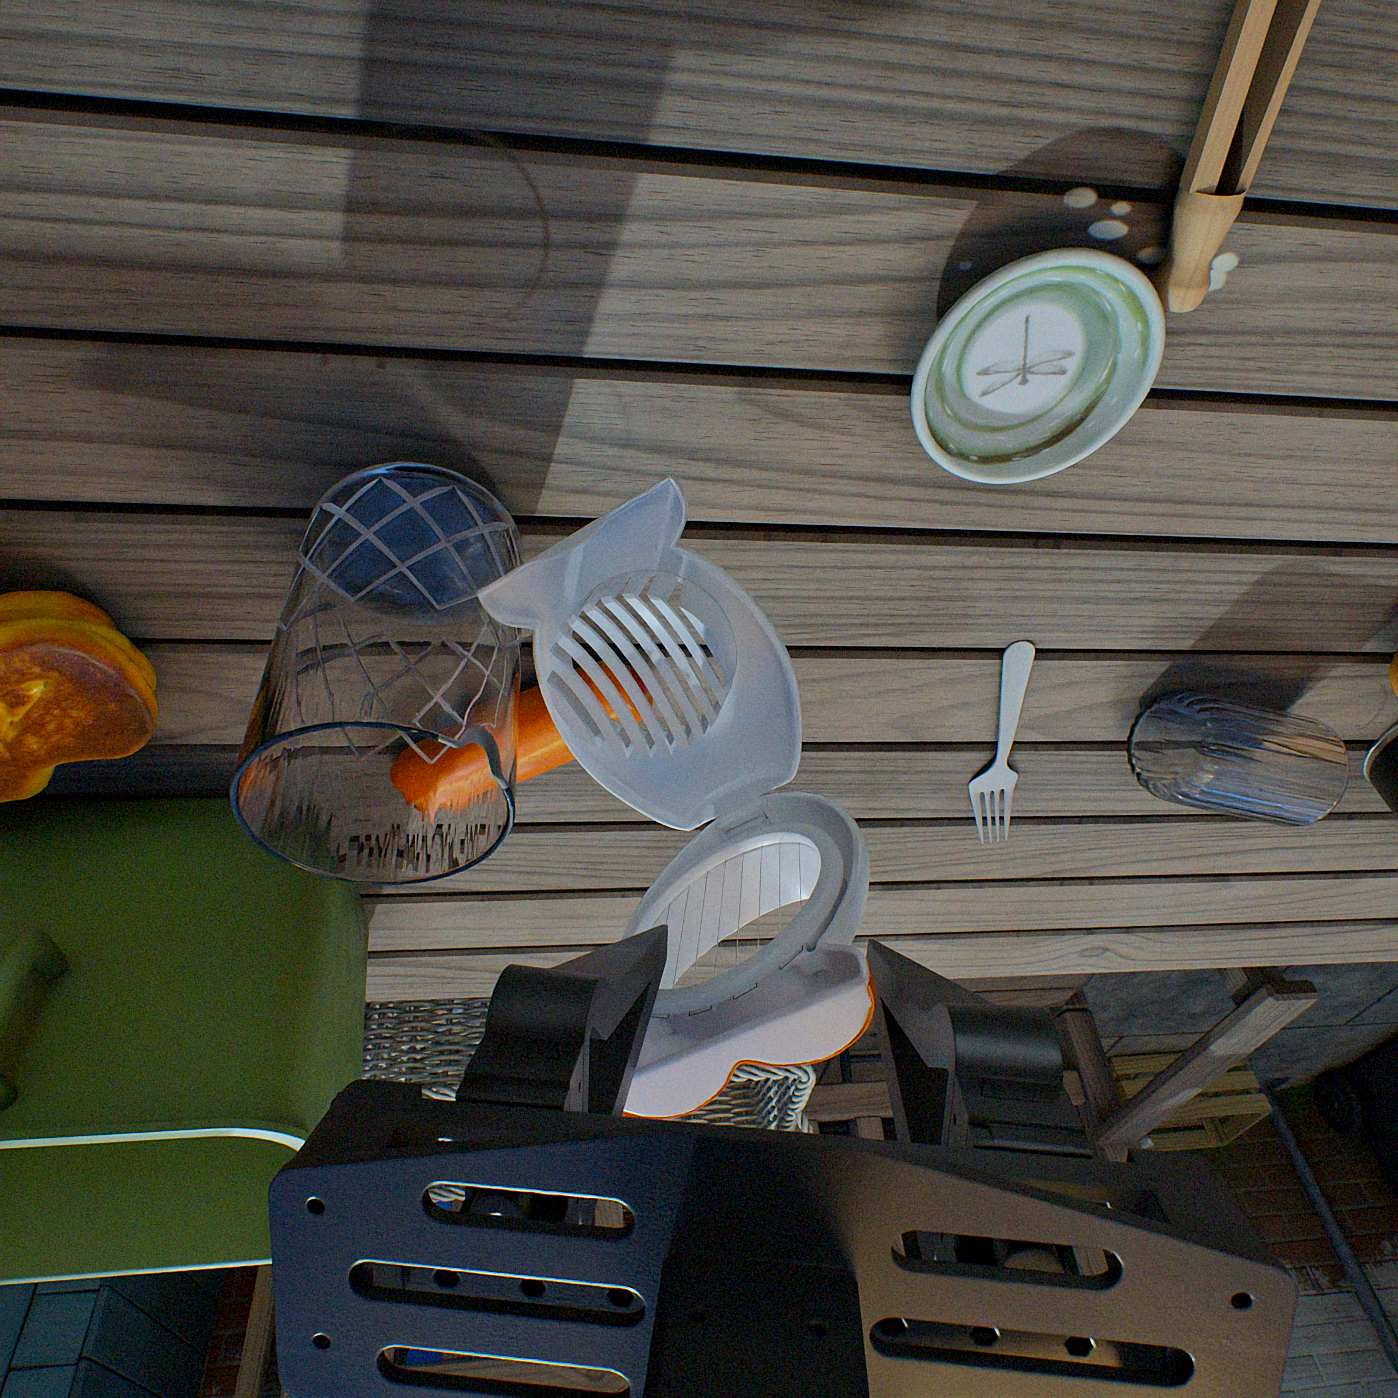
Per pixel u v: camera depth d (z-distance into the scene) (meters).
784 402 0.387
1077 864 0.676
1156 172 0.335
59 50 0.280
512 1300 0.162
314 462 0.386
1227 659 0.532
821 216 0.334
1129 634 0.506
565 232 0.330
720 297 0.352
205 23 0.279
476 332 0.353
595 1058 0.217
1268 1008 1.127
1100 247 0.352
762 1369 0.121
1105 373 0.378
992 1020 0.177
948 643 0.498
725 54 0.297
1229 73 0.302
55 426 0.365
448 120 0.303
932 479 0.421
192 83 0.289
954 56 0.303
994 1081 0.171
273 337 0.348
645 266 0.341
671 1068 0.231
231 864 0.495
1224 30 0.305
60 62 0.282
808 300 0.356
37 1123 0.392
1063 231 0.347
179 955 0.454
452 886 0.621
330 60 0.288
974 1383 0.140
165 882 0.483
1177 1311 0.135
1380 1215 3.155
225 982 0.446
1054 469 0.395
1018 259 0.333
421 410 0.374
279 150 0.303
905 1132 0.204
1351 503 0.455
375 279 0.335
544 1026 0.179
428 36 0.286
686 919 0.298
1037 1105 0.165
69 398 0.357
